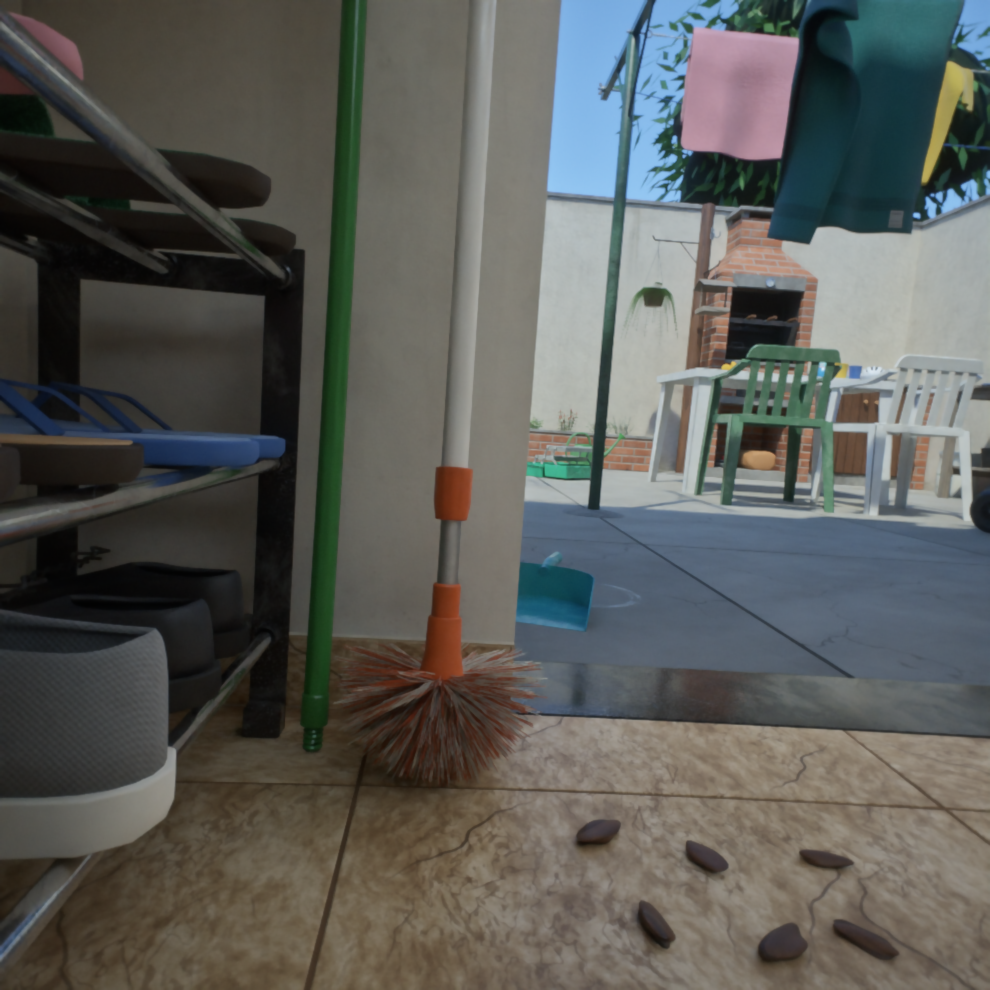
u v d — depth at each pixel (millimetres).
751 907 518
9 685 337
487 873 532
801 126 2276
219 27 734
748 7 9853
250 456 482
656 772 708
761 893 535
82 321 752
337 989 420
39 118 486
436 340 778
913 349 6646
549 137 765
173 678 490
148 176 382
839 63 2236
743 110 2722
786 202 2305
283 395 711
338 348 688
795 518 3214
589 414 6626
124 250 581
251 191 461
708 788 684
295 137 748
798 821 639
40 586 598
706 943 479
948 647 1251
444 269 771
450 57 751
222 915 473
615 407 6636
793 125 2309
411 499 793
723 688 955
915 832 638
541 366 6553
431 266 770
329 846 552
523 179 768
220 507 780
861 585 1753
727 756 756
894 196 2318
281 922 470
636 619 1278
